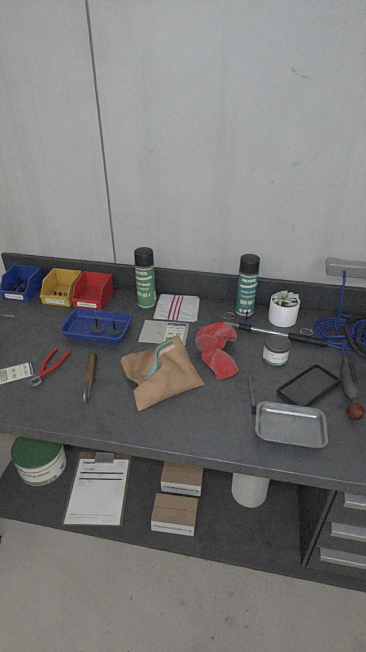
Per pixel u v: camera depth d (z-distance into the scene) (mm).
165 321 1396
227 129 1195
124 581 1570
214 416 1065
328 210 1277
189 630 1445
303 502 1371
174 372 1112
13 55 1188
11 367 1210
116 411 1078
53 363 1226
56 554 1648
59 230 1507
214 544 1486
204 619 1471
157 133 1239
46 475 1644
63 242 1535
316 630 1445
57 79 1203
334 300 1415
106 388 1144
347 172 1202
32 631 1442
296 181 1244
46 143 1323
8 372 1193
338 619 1472
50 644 1412
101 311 1391
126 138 1265
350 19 996
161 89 1166
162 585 1559
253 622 1464
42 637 1428
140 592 1540
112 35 1111
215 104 1162
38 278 1541
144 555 1645
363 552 1159
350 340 1230
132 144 1273
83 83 1196
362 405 1096
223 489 1659
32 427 1035
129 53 1129
